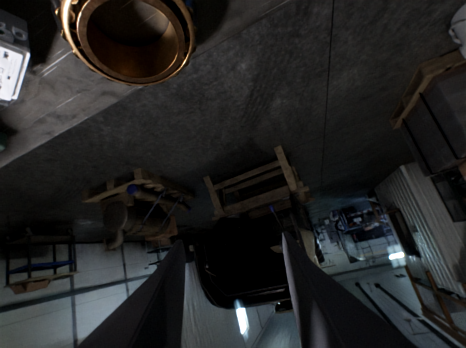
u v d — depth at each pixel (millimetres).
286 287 2147
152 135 1890
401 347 61
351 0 1191
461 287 4673
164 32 250
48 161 1884
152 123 1744
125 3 217
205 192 3717
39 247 4141
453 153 1875
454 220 4872
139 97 1468
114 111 1531
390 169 5551
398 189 6044
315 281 86
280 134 2424
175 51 231
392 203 6624
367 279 20112
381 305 13090
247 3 244
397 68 1831
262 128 2215
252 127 2152
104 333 74
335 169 4314
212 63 1355
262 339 12514
